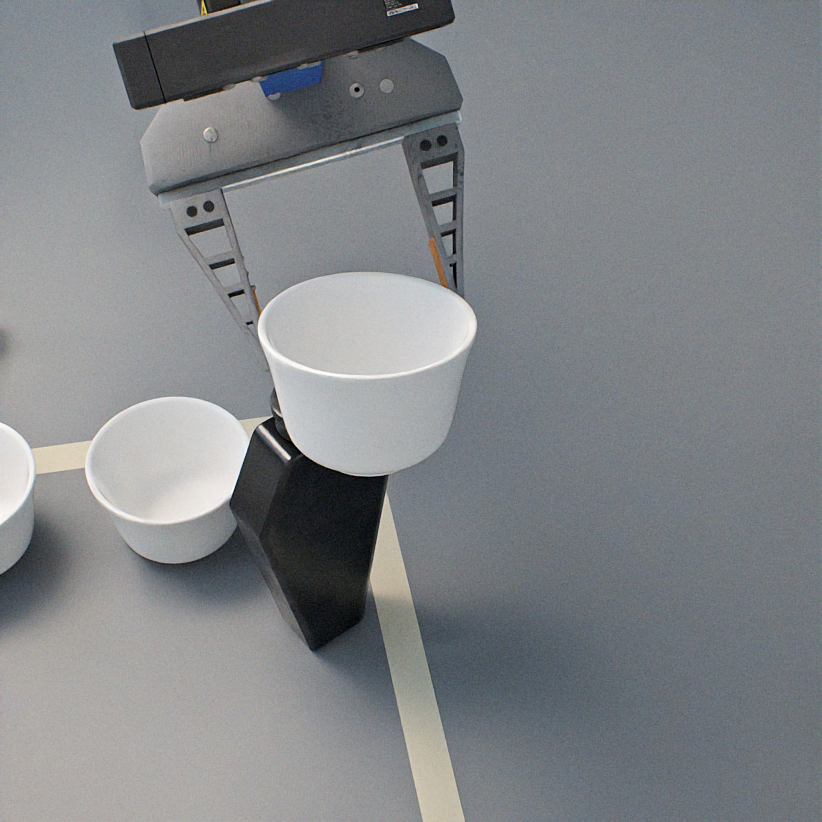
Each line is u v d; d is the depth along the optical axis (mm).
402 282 638
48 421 900
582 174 1042
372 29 569
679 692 777
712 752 754
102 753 756
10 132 1077
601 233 1003
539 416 899
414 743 758
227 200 1028
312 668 788
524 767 750
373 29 569
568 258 988
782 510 852
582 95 1100
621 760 752
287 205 1024
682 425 894
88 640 800
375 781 745
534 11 1168
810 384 914
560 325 948
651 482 866
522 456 879
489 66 1123
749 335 941
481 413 901
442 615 808
